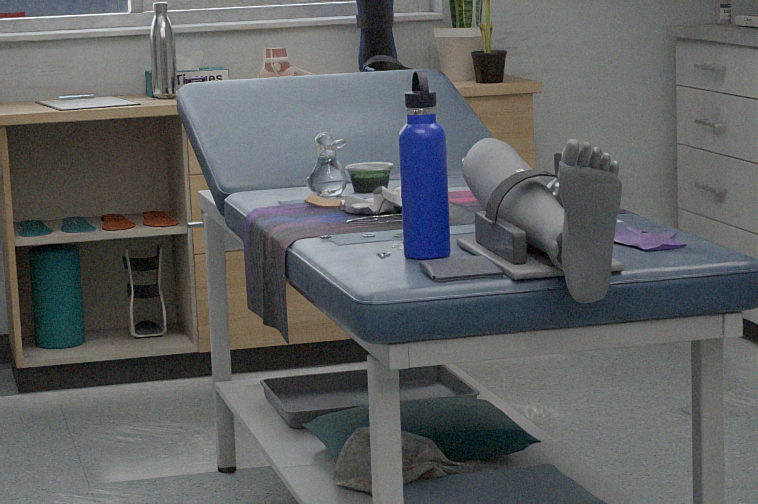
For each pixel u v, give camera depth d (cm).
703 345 297.0
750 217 543.8
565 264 271.3
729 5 583.8
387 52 566.3
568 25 590.3
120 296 567.0
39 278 538.4
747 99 539.6
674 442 456.9
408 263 293.9
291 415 396.7
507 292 277.4
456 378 420.8
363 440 359.6
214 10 576.0
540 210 285.1
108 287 565.7
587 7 590.9
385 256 300.8
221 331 440.9
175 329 561.9
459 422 366.4
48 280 537.6
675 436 462.1
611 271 281.8
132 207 563.8
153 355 536.1
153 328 558.2
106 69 558.6
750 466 434.7
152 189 564.4
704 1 599.8
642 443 457.1
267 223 344.0
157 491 433.7
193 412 503.8
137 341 547.4
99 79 558.5
